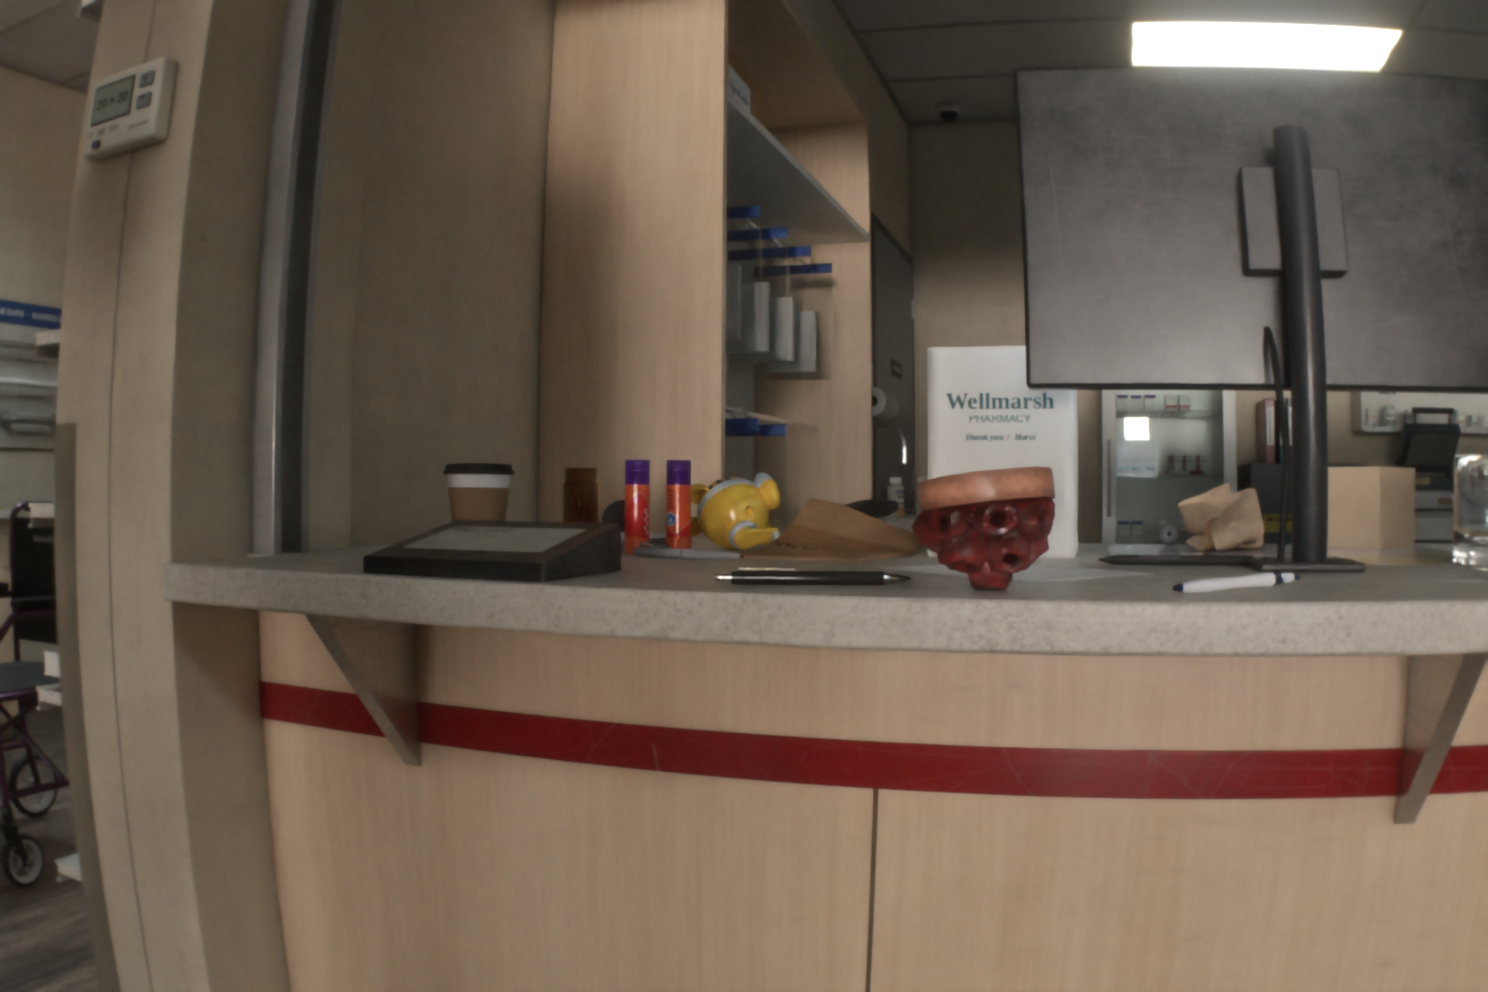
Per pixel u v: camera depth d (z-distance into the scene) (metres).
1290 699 0.800
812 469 2.987
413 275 1.554
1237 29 3.934
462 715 1.025
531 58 1.855
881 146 4.858
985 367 1.172
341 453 1.254
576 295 1.901
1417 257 0.911
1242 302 0.969
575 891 0.993
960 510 0.753
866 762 0.906
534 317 1.904
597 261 1.889
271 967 1.086
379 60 1.438
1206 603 0.660
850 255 2.956
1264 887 0.802
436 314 1.615
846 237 2.891
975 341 5.431
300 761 1.095
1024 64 4.596
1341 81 0.930
